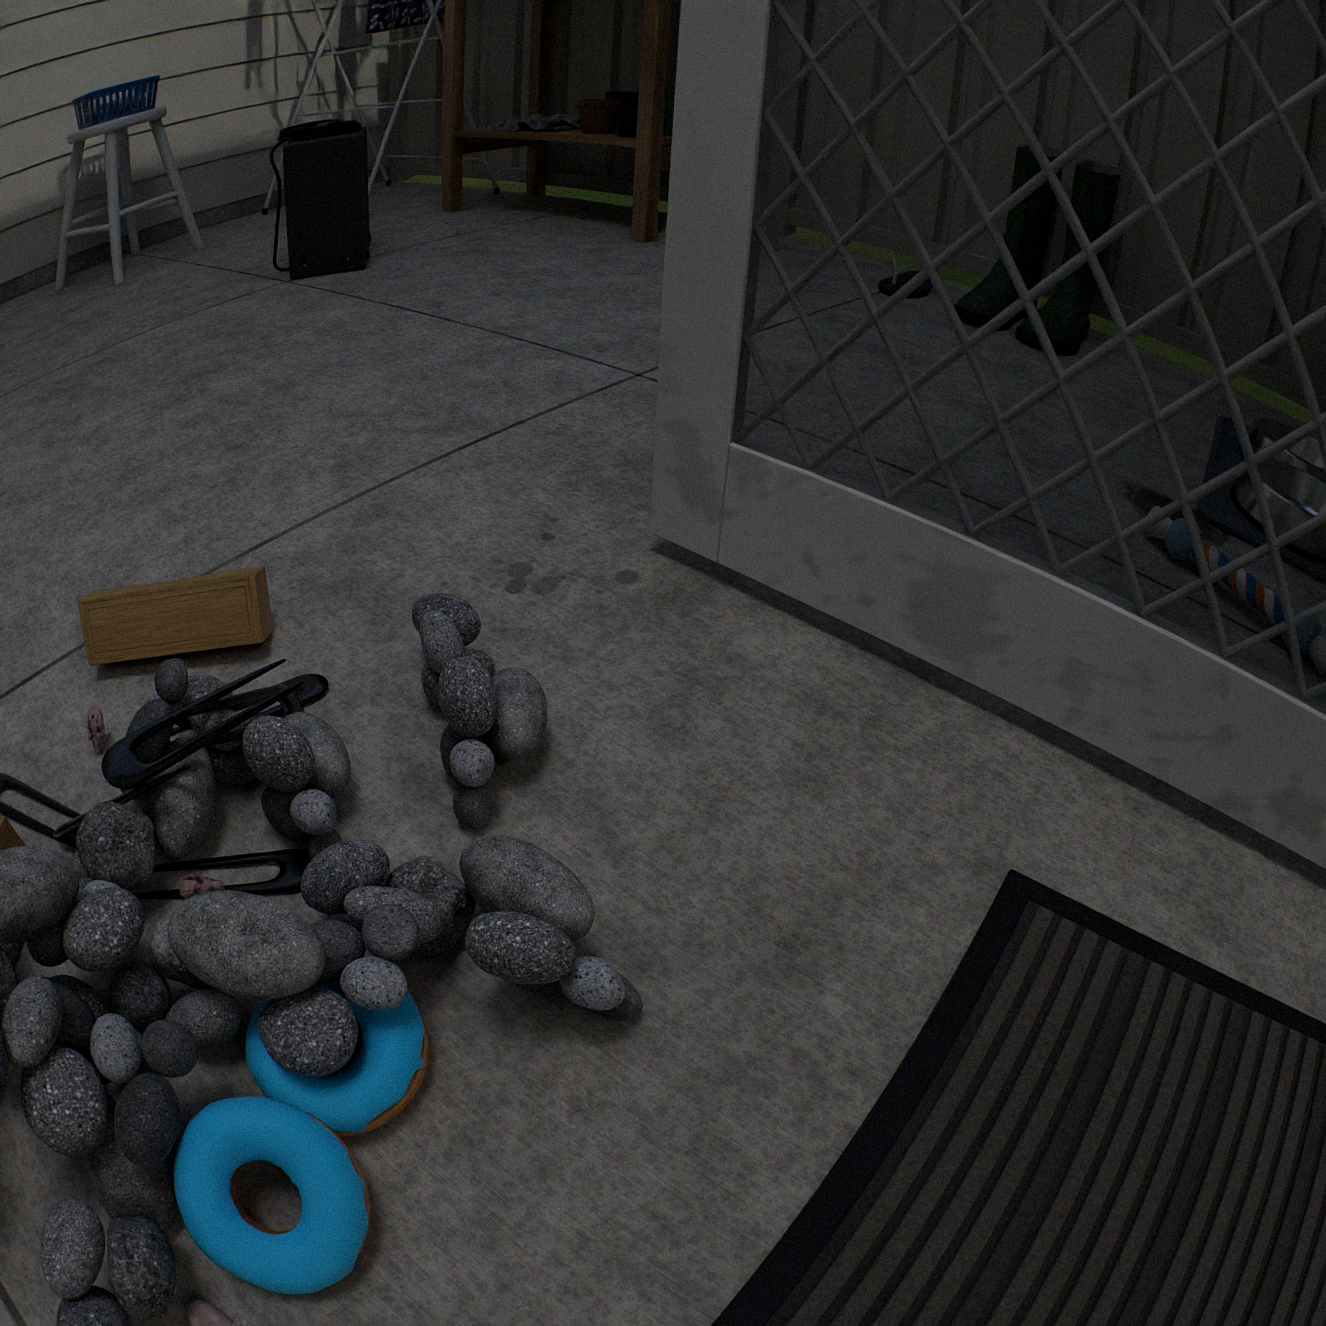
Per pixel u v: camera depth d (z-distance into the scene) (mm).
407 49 2342
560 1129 374
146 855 425
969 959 457
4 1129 303
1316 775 462
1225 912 480
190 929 332
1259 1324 247
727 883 500
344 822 514
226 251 1845
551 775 559
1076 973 441
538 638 668
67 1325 193
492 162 2386
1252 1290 267
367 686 613
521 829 522
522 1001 430
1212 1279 279
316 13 1968
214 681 529
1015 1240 317
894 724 615
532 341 1203
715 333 615
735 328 602
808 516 646
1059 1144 357
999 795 564
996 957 457
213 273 1651
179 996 400
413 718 591
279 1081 344
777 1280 312
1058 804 558
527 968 369
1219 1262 287
